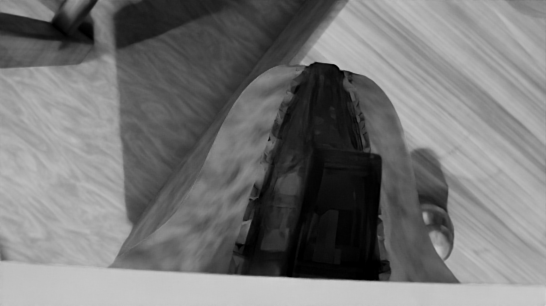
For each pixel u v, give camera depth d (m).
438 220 0.468
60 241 1.213
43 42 0.820
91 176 1.203
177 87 1.195
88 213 1.211
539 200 0.509
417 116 0.495
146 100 1.194
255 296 0.068
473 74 0.494
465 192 0.504
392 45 0.488
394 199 0.159
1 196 1.197
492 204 0.507
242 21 1.189
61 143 1.193
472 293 0.070
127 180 1.208
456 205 0.505
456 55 0.492
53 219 1.208
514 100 0.499
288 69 0.170
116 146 1.200
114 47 1.180
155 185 1.212
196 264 0.145
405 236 0.159
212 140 0.936
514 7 0.484
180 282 0.070
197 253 0.148
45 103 1.183
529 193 0.508
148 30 1.180
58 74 1.179
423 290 0.071
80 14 0.961
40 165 1.195
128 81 1.188
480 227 0.508
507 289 0.071
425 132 0.497
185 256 0.153
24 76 1.175
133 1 1.173
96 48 1.178
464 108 0.497
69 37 0.978
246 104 0.169
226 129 0.169
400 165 0.167
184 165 1.092
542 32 0.494
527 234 0.511
